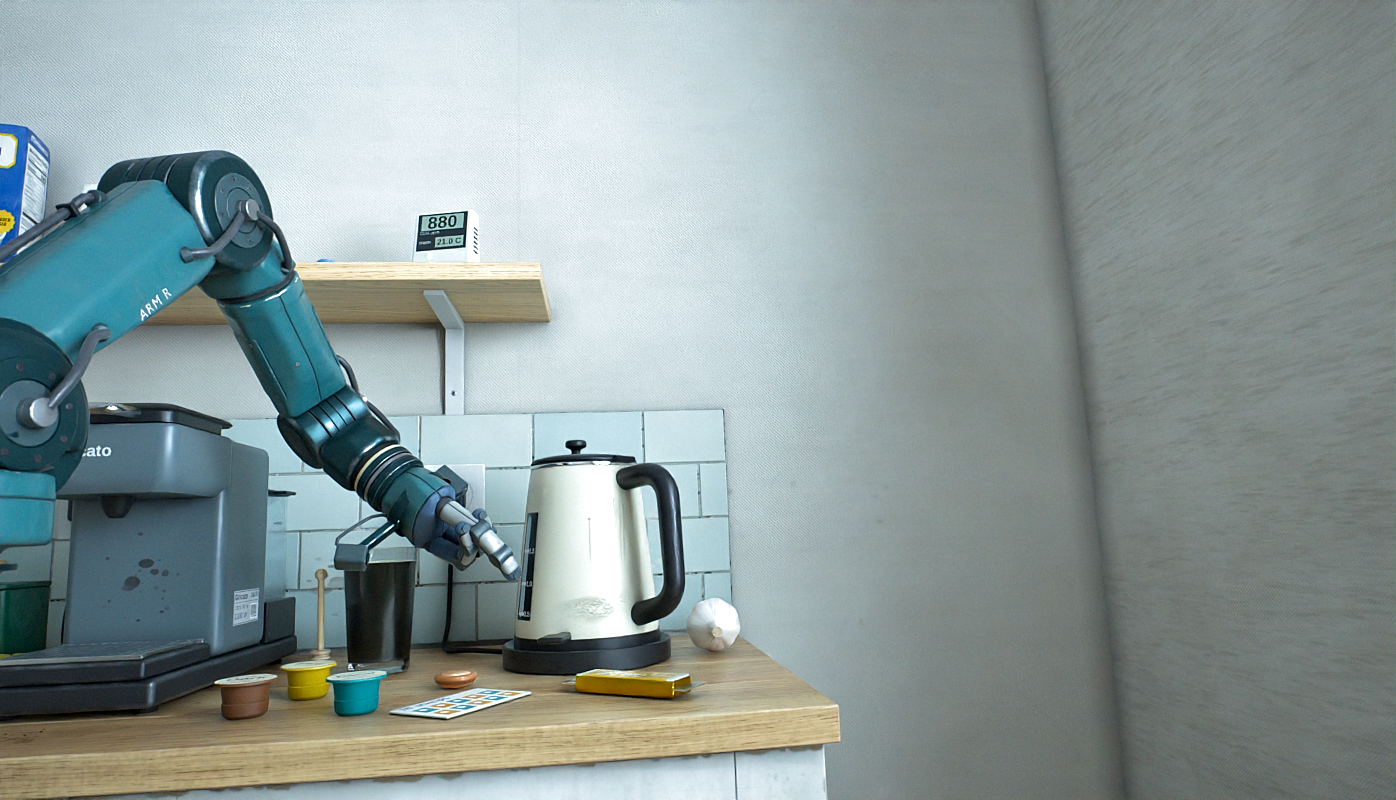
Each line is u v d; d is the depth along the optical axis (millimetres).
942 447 1171
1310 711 823
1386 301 734
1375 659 750
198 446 732
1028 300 1227
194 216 545
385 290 950
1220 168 932
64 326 439
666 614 801
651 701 641
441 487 702
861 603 1119
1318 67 798
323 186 1110
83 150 1074
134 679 642
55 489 427
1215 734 955
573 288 1135
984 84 1277
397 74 1150
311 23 1145
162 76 1104
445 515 692
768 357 1157
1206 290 959
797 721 594
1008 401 1196
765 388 1149
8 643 820
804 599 1109
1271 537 870
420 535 714
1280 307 853
